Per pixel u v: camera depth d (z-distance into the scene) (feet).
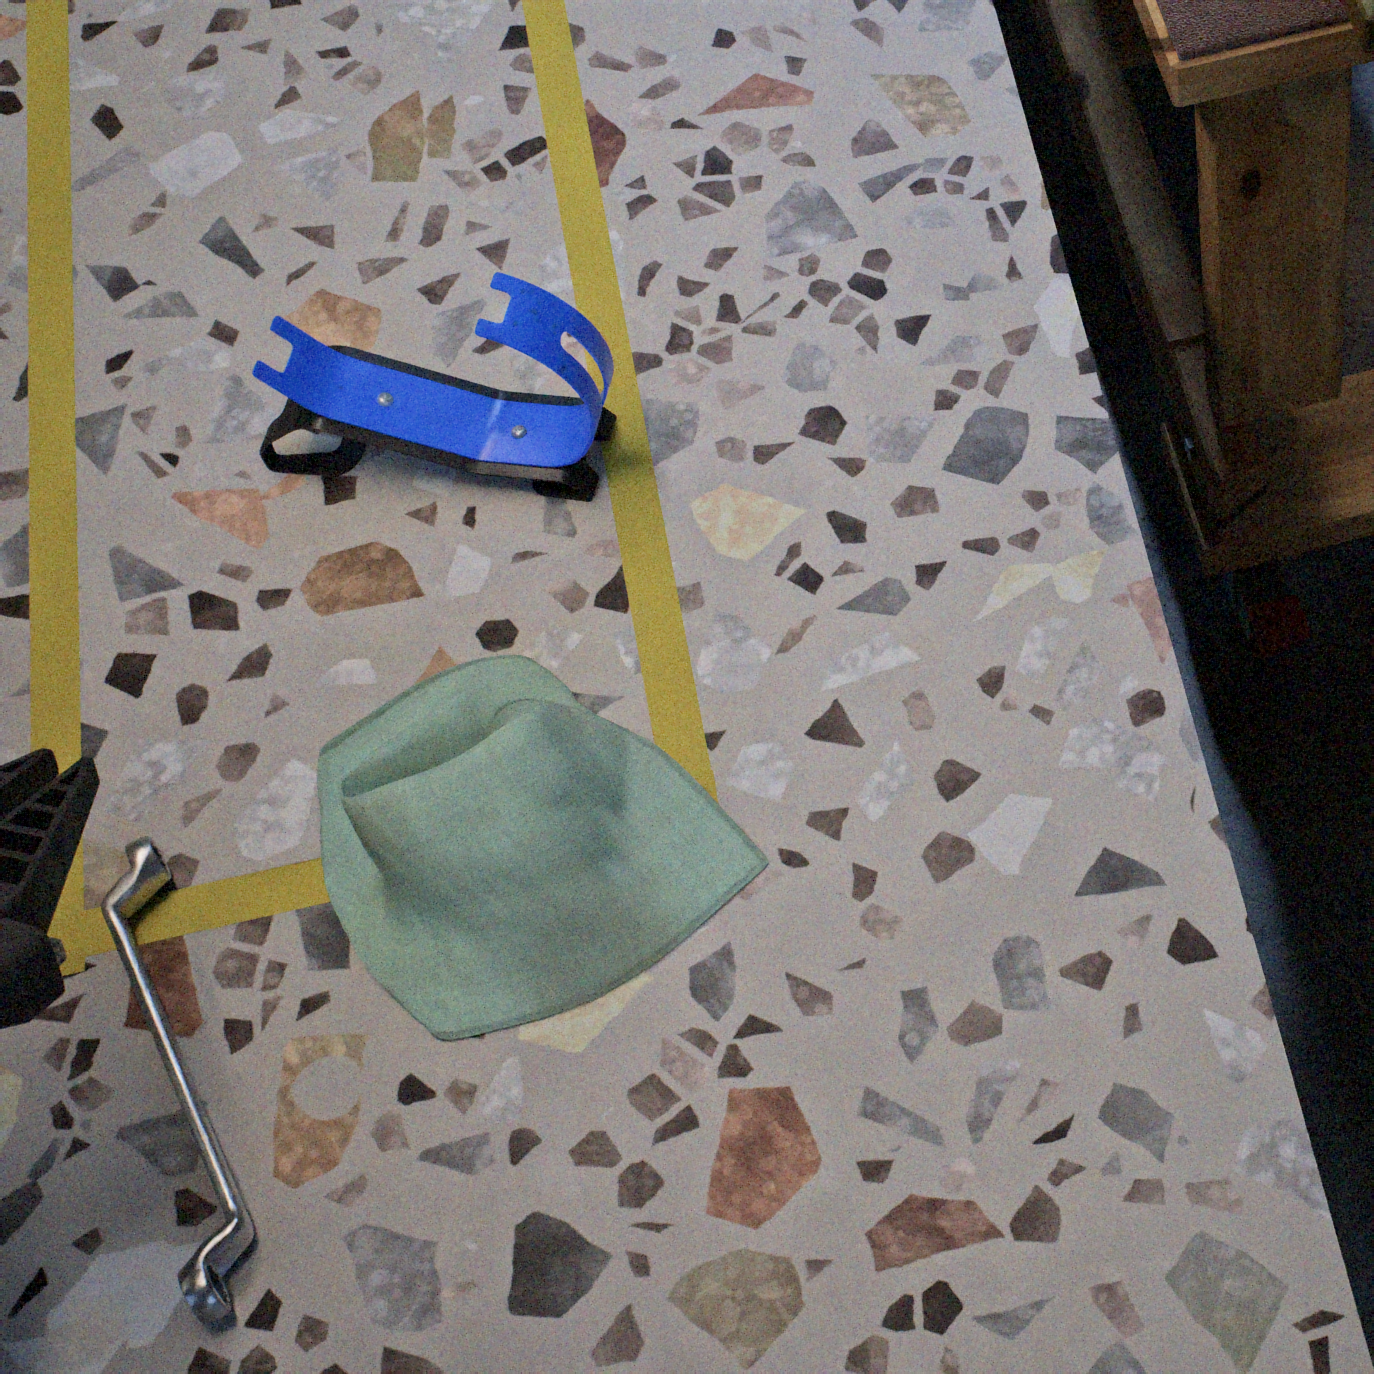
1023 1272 3.454
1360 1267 5.787
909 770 3.861
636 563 4.074
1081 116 6.587
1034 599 4.011
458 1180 3.552
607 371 4.011
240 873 3.814
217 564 4.106
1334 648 6.635
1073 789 3.833
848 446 4.178
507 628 4.021
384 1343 3.437
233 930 3.766
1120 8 7.008
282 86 4.646
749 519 4.111
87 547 4.133
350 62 4.670
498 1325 3.444
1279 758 6.474
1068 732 3.884
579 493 4.143
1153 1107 3.568
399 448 4.089
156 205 4.508
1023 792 3.834
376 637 4.022
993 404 4.211
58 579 4.102
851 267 4.374
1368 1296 5.752
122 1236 3.529
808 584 4.042
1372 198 7.418
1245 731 6.518
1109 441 4.163
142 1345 3.449
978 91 4.573
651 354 4.293
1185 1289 3.433
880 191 4.460
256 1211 3.540
